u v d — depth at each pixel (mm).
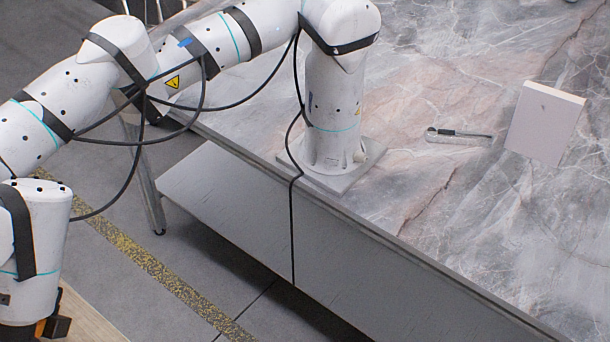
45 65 3016
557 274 1188
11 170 877
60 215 849
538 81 1622
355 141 1336
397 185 1358
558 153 1367
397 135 1474
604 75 1639
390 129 1490
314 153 1349
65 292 1097
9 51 3103
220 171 2166
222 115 1531
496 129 1488
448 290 1811
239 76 1645
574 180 1366
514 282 1176
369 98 1575
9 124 881
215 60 1091
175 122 2708
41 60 3046
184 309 2036
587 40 1756
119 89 1018
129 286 2102
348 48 1114
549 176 1375
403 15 1857
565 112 1292
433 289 1814
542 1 1910
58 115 922
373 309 1767
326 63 1155
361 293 1806
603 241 1245
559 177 1372
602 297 1151
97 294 2080
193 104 1562
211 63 1089
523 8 1882
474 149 1438
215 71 1108
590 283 1173
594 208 1307
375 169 1394
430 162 1409
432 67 1668
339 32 1080
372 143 1429
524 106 1339
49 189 845
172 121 2712
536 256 1219
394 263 1881
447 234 1260
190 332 1976
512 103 1558
